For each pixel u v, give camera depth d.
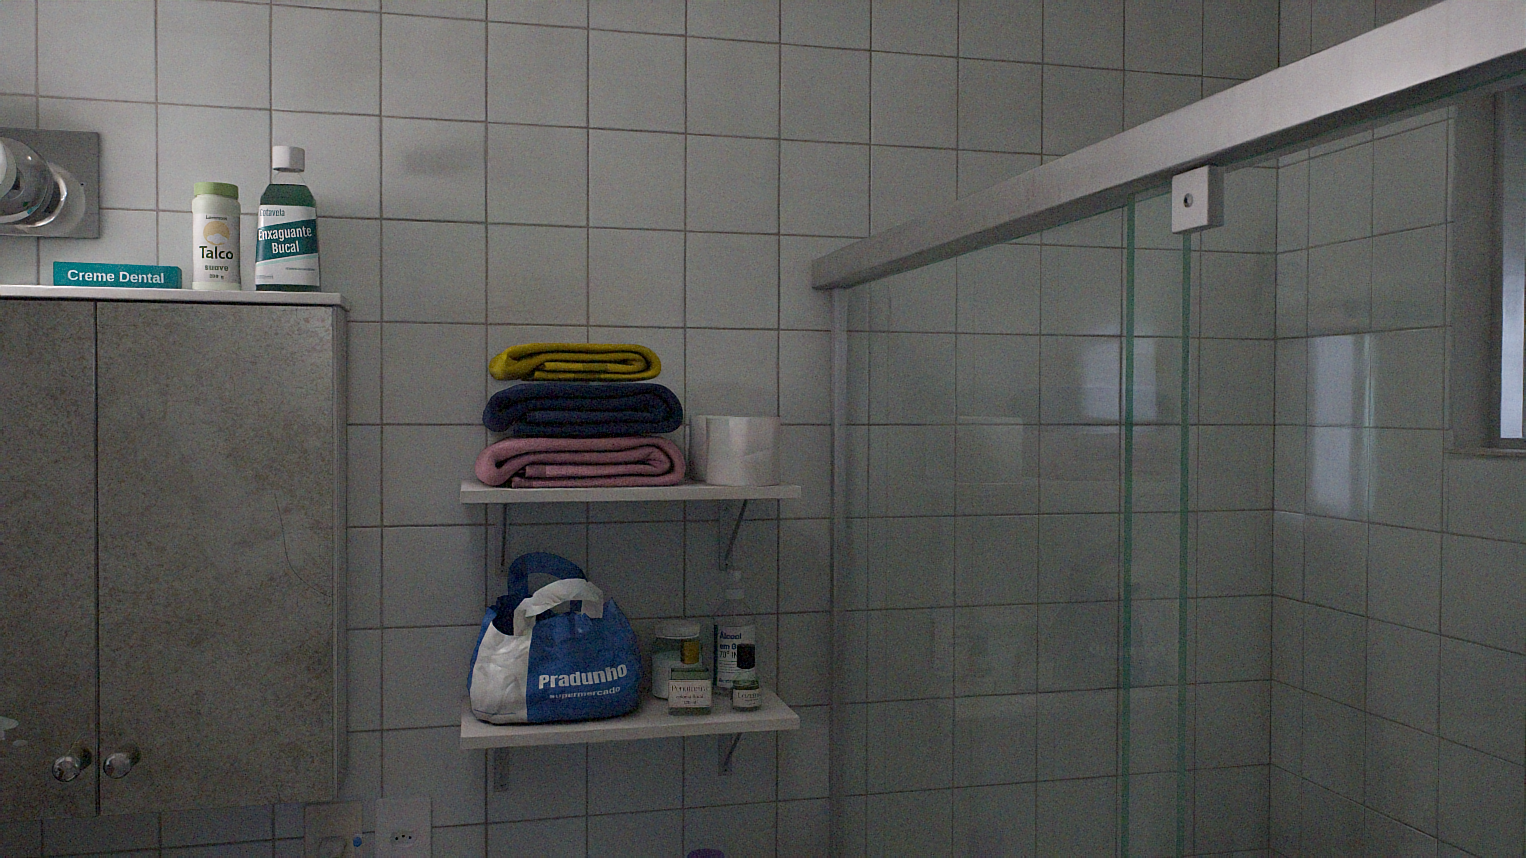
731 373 1.947
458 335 1.845
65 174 1.705
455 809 1.857
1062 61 2.074
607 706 1.707
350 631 1.816
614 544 1.907
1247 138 0.866
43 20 1.703
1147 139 0.994
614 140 1.895
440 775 1.851
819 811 1.996
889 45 2.000
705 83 1.928
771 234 1.960
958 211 1.379
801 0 1.963
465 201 1.844
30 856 1.719
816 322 1.979
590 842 1.907
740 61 1.941
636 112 1.903
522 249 1.865
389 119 1.815
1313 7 2.087
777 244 1.961
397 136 1.818
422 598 1.839
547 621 1.707
